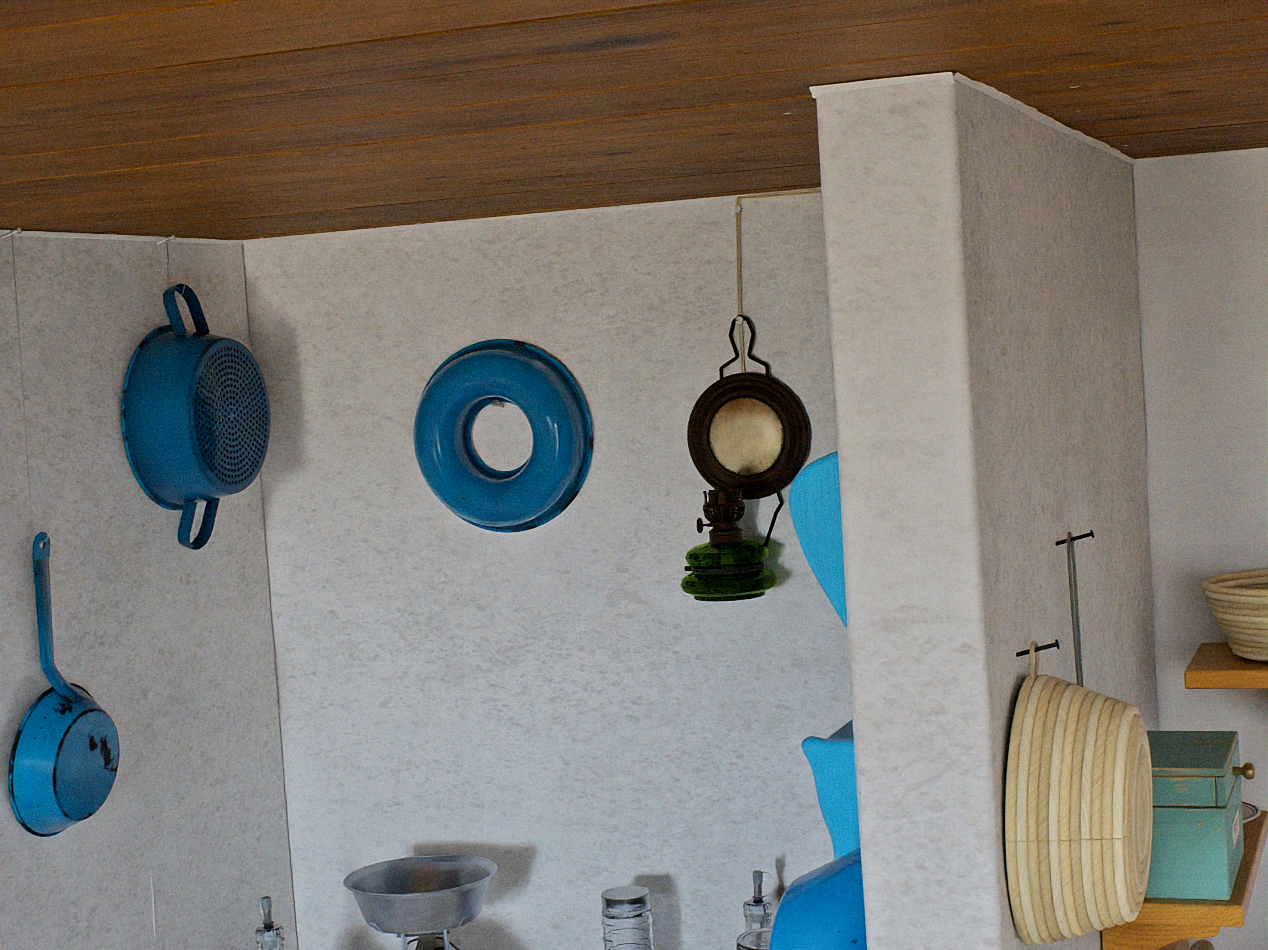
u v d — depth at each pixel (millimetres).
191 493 2521
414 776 2729
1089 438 1960
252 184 1929
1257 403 2324
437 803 2720
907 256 1440
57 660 2341
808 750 1860
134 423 2468
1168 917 1826
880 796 1477
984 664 1448
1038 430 1685
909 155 1433
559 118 1552
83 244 2420
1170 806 1838
